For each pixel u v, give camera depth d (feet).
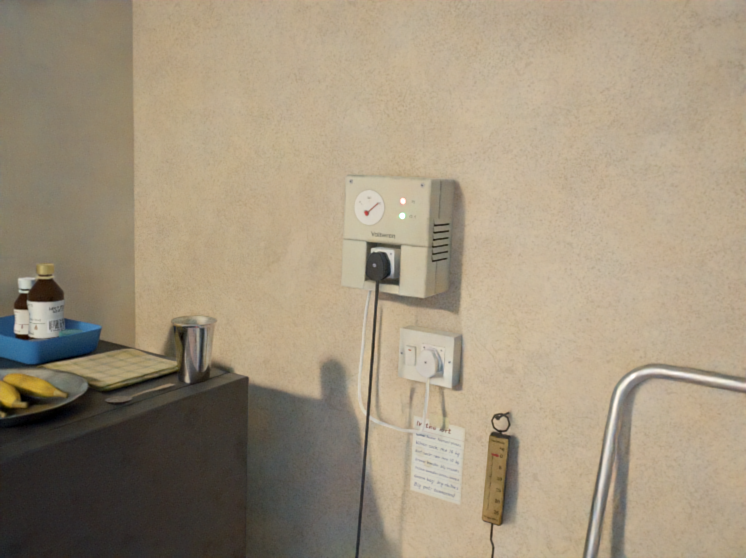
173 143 5.118
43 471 2.762
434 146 4.021
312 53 4.395
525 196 3.769
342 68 4.291
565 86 3.596
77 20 4.817
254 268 4.837
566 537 3.855
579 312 3.683
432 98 3.995
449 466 4.185
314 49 4.383
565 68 3.586
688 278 3.387
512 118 3.761
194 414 3.456
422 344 4.064
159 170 5.225
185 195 5.111
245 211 4.825
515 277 3.848
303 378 4.711
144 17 5.135
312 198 4.514
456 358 4.023
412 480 4.333
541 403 3.847
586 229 3.618
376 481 4.486
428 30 3.963
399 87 4.099
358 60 4.225
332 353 4.561
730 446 3.369
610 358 3.624
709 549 3.469
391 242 3.861
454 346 3.978
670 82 3.336
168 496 3.367
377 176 3.869
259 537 5.086
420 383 4.237
